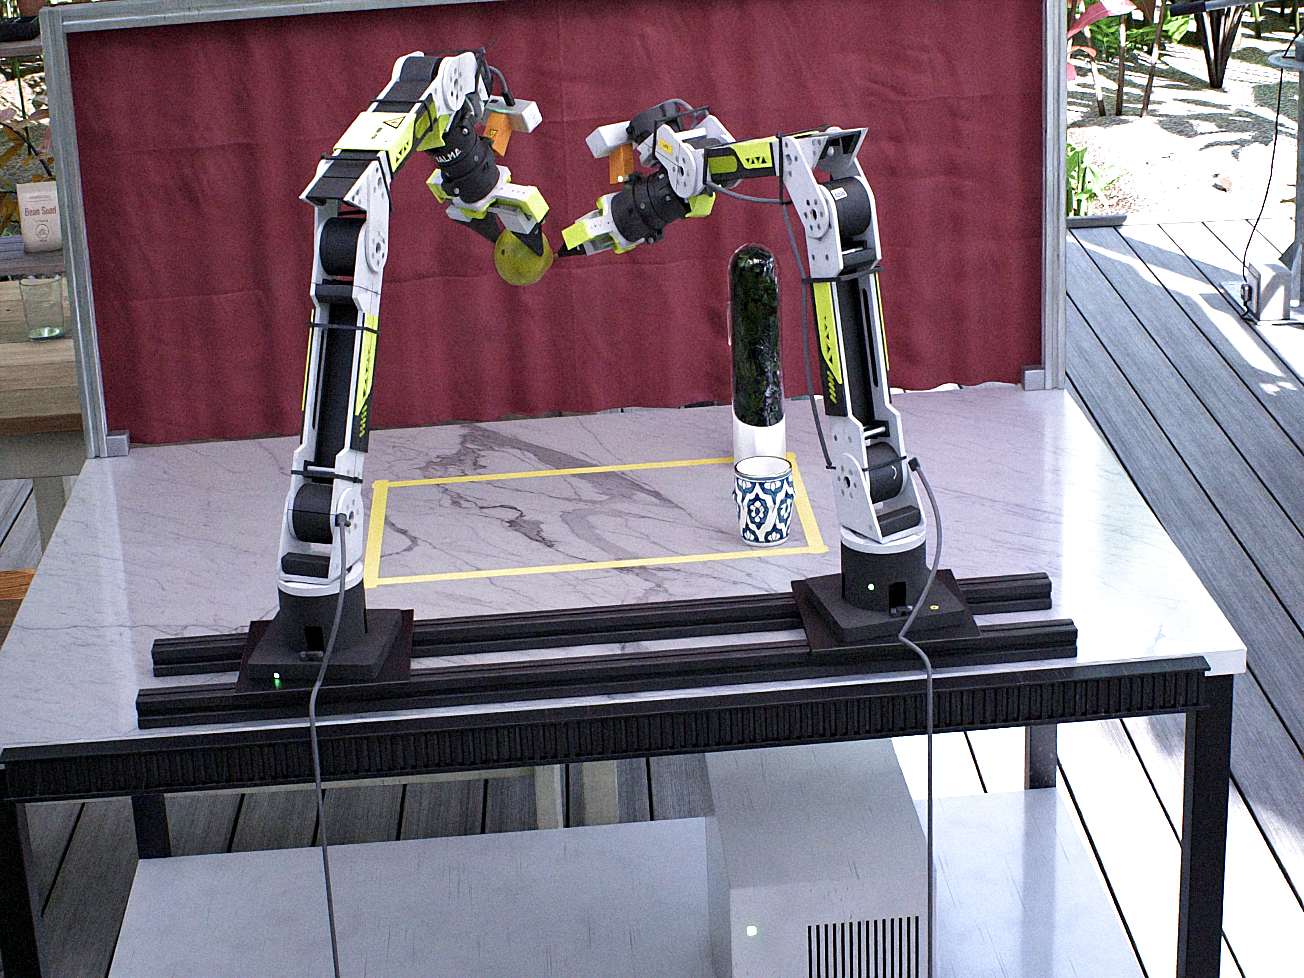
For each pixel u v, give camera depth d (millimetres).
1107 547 2844
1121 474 3066
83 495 3172
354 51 3207
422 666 2622
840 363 2538
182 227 3266
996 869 3338
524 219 2780
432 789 4181
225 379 3330
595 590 2796
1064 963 3103
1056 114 3274
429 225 3297
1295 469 5425
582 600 2770
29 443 3727
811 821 2917
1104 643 2595
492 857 3437
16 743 2486
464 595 2800
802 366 3399
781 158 2541
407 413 3363
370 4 3149
